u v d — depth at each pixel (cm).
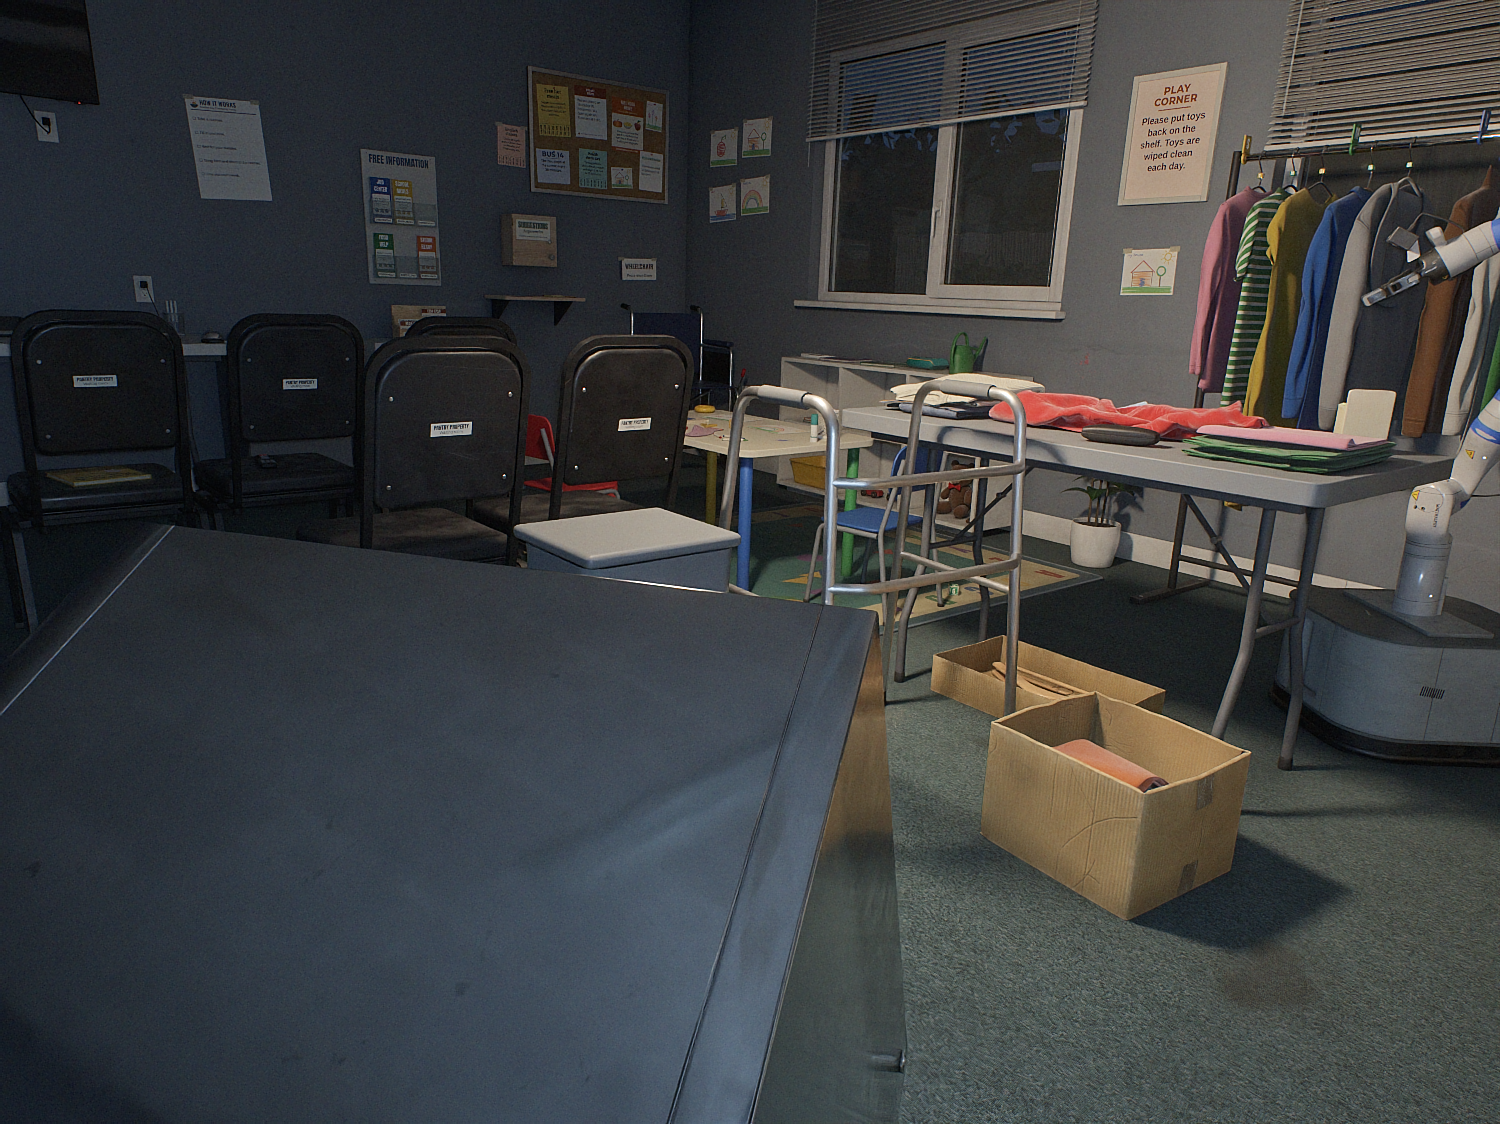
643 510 219.4
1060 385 443.8
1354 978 168.1
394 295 535.3
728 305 613.1
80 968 49.1
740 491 348.2
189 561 68.4
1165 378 406.8
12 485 285.9
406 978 46.5
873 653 57.3
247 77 474.5
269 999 46.7
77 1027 47.2
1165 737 206.6
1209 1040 152.7
